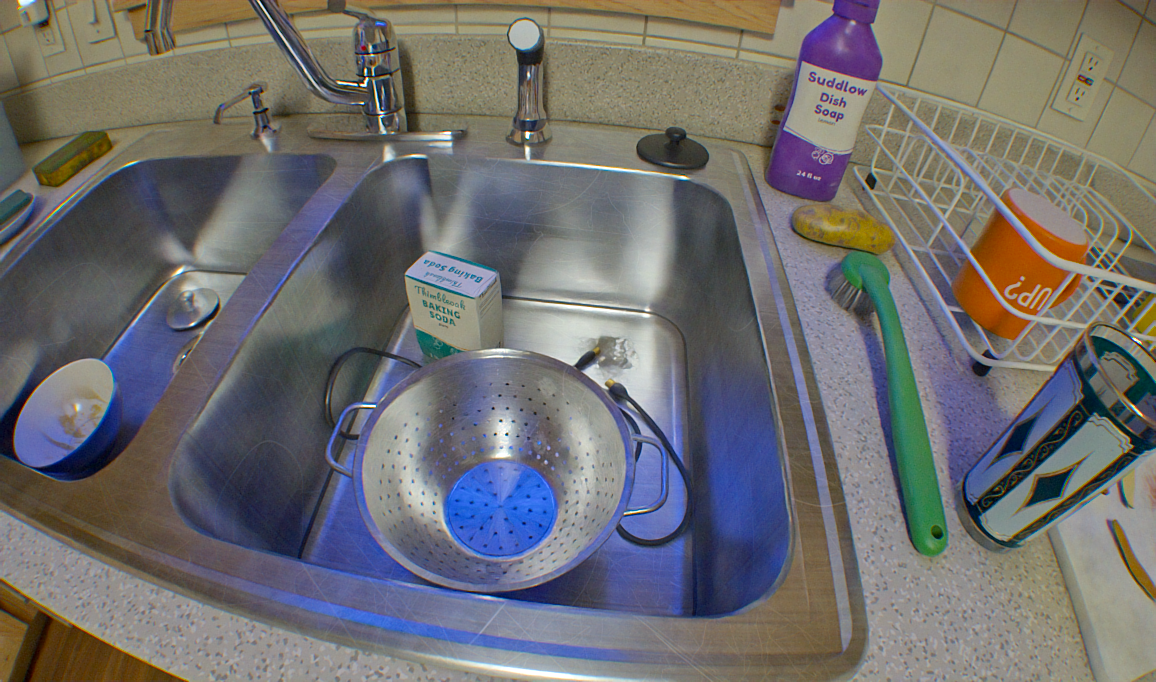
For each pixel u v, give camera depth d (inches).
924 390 13.26
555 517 17.21
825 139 18.11
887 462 11.54
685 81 21.65
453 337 20.89
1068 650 7.90
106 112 23.01
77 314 18.85
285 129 22.26
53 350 17.46
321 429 17.67
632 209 21.59
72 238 17.96
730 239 18.38
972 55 19.03
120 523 8.72
